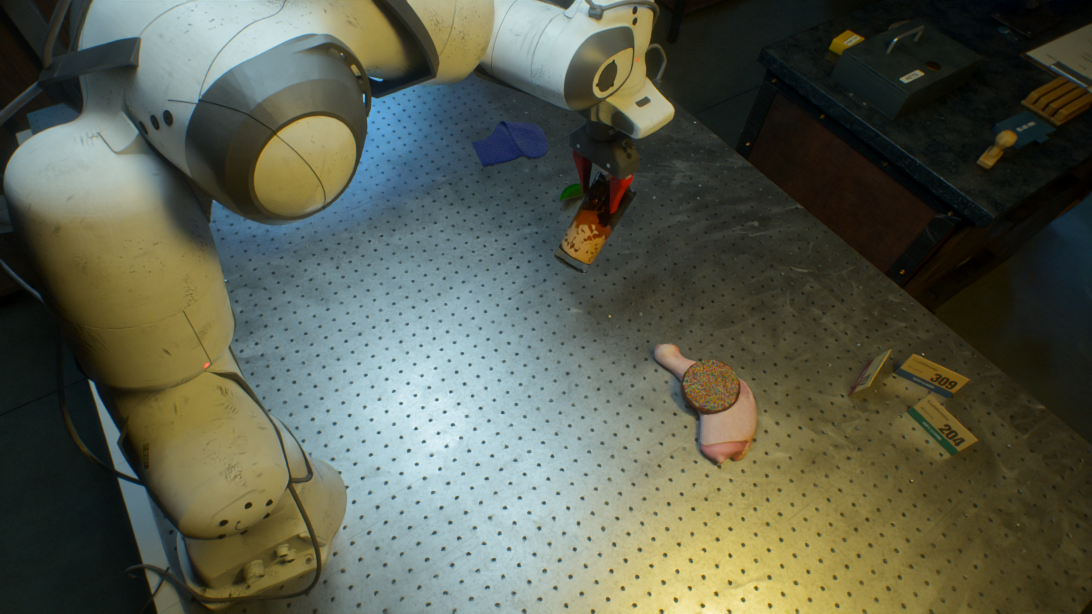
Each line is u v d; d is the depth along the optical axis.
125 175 0.348
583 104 0.654
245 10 0.351
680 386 0.967
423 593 0.788
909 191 1.241
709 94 2.779
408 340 1.000
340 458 0.885
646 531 0.840
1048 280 2.226
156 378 0.439
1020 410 0.965
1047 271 2.249
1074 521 0.865
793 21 3.137
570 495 0.865
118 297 0.375
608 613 0.781
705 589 0.801
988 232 1.345
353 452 0.891
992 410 0.960
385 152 1.248
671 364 0.964
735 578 0.809
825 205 1.440
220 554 0.730
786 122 1.432
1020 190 1.135
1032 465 0.910
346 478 0.869
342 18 0.371
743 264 1.111
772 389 0.969
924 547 0.839
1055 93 1.256
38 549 1.612
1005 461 0.913
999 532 0.854
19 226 0.345
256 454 0.513
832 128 1.326
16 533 1.633
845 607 0.794
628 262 1.105
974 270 1.500
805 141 1.409
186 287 0.404
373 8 0.379
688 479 0.883
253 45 0.332
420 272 1.079
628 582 0.803
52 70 0.363
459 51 0.452
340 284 1.059
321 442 0.898
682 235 1.146
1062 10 1.494
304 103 0.327
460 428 0.917
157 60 0.329
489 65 0.680
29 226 0.341
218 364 0.559
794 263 1.115
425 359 0.981
